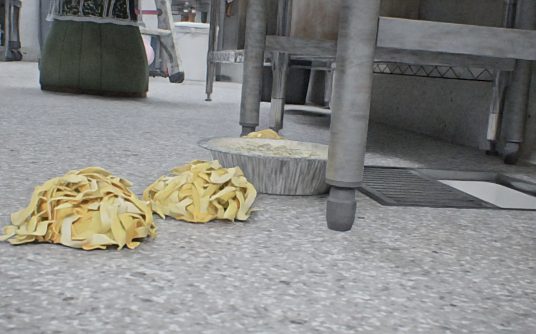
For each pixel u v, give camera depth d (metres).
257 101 1.088
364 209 0.702
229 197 0.598
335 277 0.463
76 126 1.270
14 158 0.854
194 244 0.519
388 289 0.446
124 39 2.236
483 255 0.552
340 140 0.581
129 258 0.471
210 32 2.352
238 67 4.829
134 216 0.517
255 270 0.465
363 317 0.392
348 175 0.584
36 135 1.095
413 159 1.159
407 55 1.131
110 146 1.032
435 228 0.638
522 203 0.969
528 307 0.431
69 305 0.375
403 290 0.446
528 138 1.253
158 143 1.112
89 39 2.213
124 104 1.927
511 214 0.736
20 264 0.440
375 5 0.567
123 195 0.517
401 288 0.450
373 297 0.428
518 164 1.203
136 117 1.550
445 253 0.550
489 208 0.758
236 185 0.605
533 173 1.095
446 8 1.639
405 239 0.586
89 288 0.405
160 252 0.491
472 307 0.423
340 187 0.591
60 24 2.243
